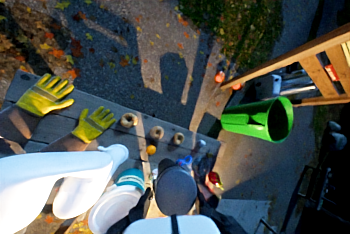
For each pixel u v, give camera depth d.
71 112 0.433
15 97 0.371
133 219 0.102
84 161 0.226
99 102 0.467
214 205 0.617
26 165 0.164
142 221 0.094
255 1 1.832
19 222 0.165
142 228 0.086
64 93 0.410
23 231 0.948
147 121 0.556
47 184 0.182
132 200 0.379
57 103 0.404
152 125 0.569
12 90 0.367
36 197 0.174
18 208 0.158
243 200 2.225
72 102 0.424
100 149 0.455
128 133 0.535
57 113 0.417
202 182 0.690
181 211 0.132
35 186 0.167
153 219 0.096
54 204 0.217
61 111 0.421
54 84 0.399
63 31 0.940
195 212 1.628
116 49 1.104
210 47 1.558
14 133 0.362
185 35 1.389
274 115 1.373
